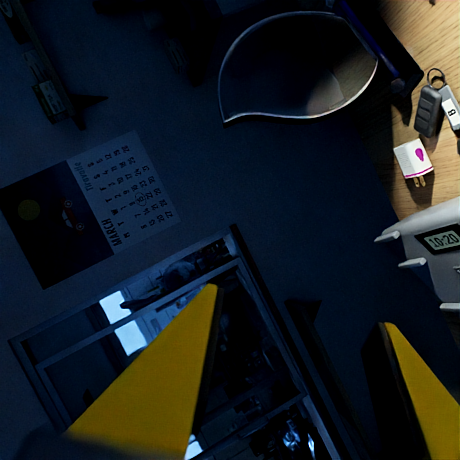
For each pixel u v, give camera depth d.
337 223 1.814
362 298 1.826
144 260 1.651
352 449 1.796
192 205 1.694
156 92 1.680
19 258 1.563
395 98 0.561
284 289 1.758
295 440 7.608
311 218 1.791
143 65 1.673
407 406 0.080
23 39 1.509
